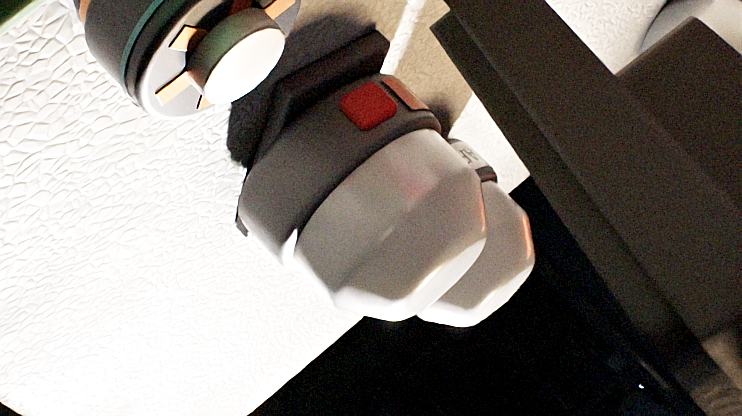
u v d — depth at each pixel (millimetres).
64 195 173
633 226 53
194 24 129
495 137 329
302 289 305
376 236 194
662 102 69
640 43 370
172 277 230
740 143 63
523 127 64
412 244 196
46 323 203
